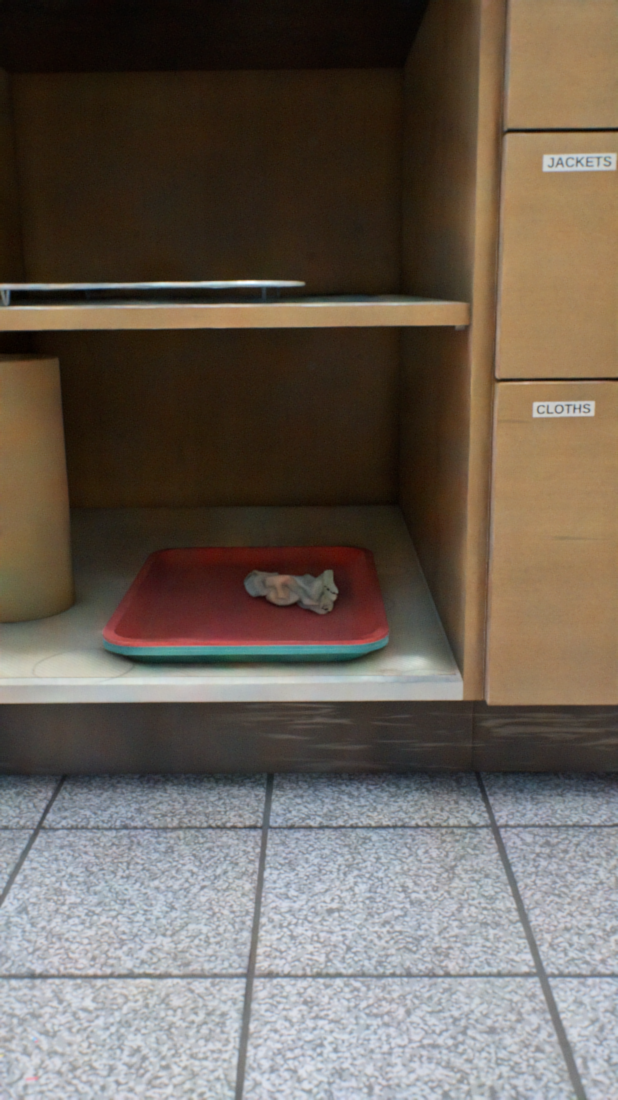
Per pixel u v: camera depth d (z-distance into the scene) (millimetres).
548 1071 633
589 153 809
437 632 1068
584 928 772
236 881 839
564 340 844
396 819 932
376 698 943
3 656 1013
